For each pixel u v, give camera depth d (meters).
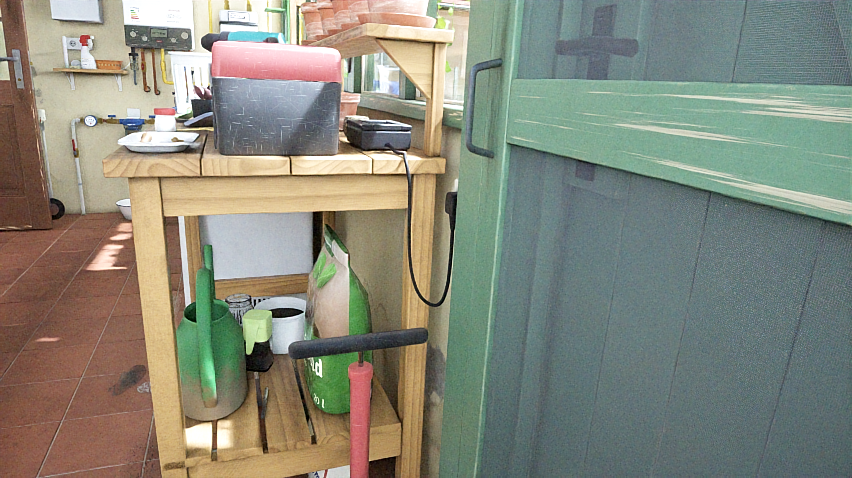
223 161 0.839
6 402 1.591
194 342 1.062
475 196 0.779
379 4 0.906
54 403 1.603
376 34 0.867
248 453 1.019
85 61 3.376
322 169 0.898
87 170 3.707
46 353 1.884
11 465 1.336
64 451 1.402
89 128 3.640
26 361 1.824
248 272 1.996
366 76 1.831
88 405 1.605
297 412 1.138
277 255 2.017
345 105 1.369
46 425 1.500
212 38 1.216
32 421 1.513
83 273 2.653
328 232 1.195
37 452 1.390
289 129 0.888
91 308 2.267
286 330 1.357
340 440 1.083
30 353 1.877
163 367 0.916
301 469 1.080
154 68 3.594
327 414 1.138
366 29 0.860
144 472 1.347
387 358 1.577
